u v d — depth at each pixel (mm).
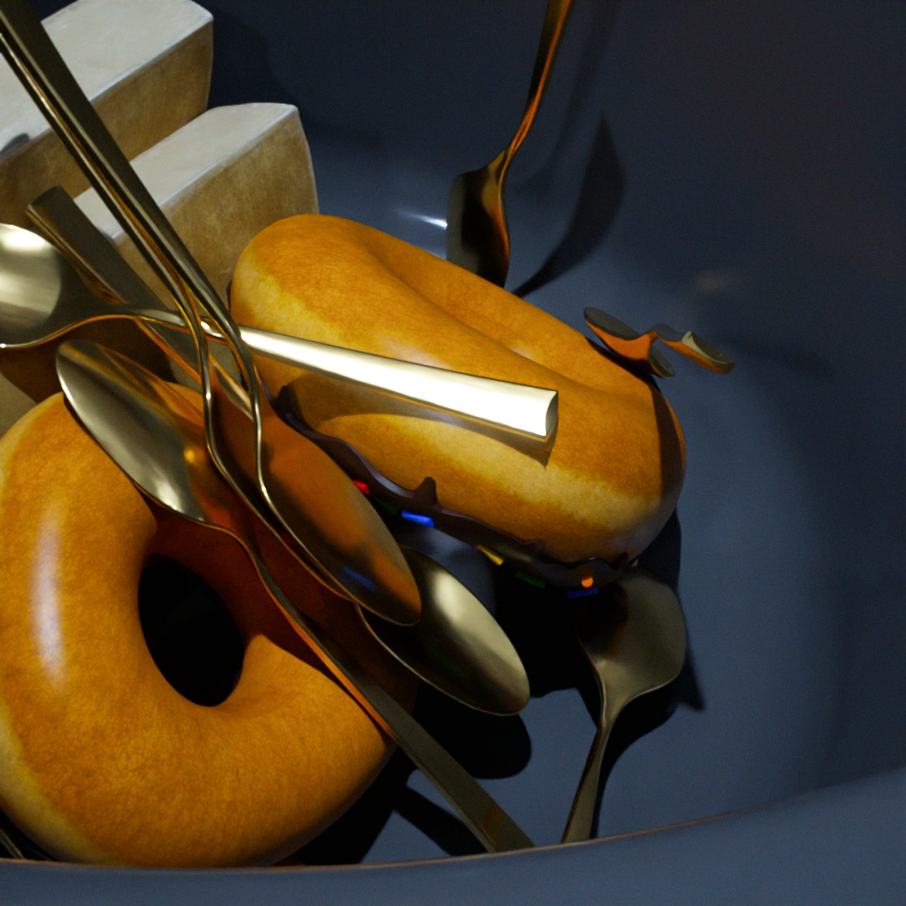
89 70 399
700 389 445
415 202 470
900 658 359
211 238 397
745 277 427
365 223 471
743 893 127
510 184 461
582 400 358
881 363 390
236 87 454
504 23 432
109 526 329
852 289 397
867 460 395
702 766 398
